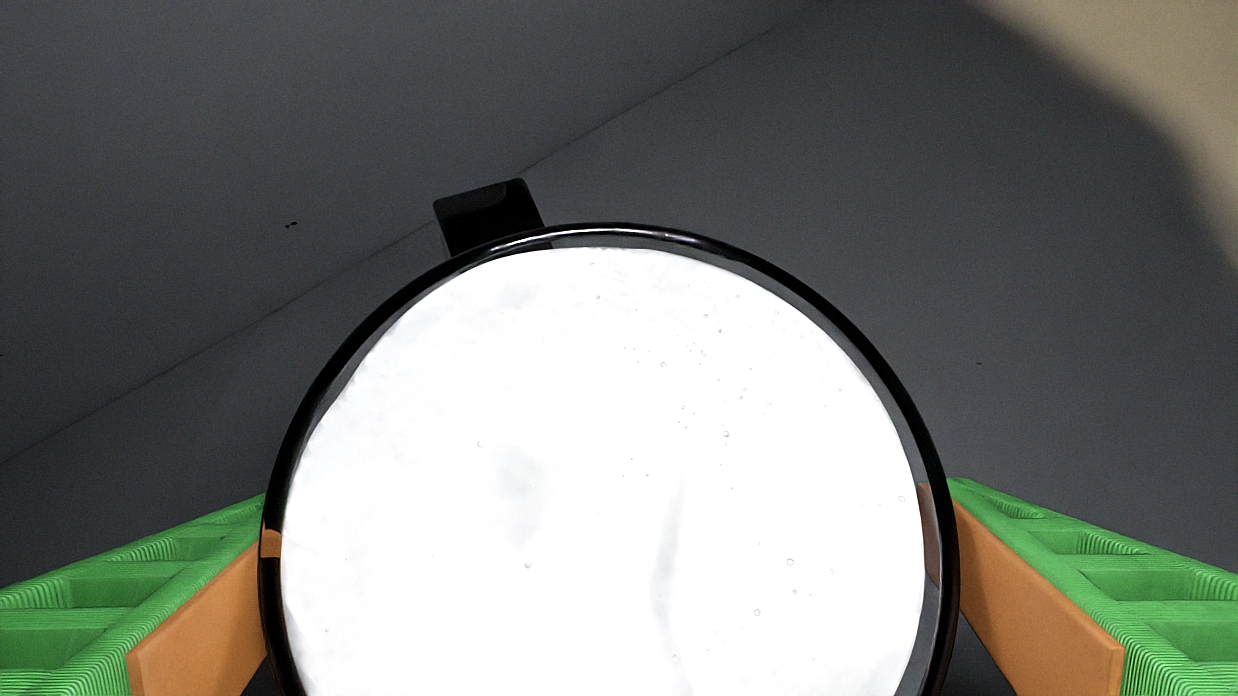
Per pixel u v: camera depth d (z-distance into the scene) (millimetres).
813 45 393
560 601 85
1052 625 72
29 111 260
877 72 378
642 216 362
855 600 88
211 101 288
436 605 83
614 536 88
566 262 104
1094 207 326
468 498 94
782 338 102
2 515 344
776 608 88
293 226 345
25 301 308
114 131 278
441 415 94
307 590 83
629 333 101
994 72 367
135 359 354
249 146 308
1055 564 76
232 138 302
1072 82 357
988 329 309
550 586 86
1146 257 312
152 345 353
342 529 86
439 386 95
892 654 87
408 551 86
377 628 82
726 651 86
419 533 88
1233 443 275
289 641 81
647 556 87
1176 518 267
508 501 93
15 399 338
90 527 334
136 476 342
